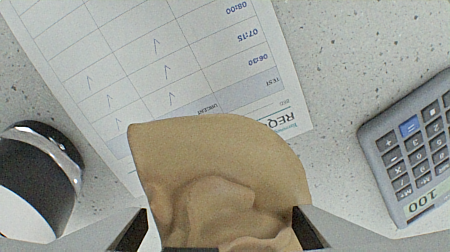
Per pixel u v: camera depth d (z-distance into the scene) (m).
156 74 0.160
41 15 0.134
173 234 0.073
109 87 0.161
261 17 0.147
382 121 0.180
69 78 0.155
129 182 0.201
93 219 0.223
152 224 0.230
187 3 0.140
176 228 0.074
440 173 0.204
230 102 0.174
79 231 0.073
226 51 0.156
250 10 0.145
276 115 0.181
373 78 0.173
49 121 0.171
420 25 0.155
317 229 0.076
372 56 0.165
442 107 0.175
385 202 0.233
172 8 0.141
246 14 0.146
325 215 0.086
